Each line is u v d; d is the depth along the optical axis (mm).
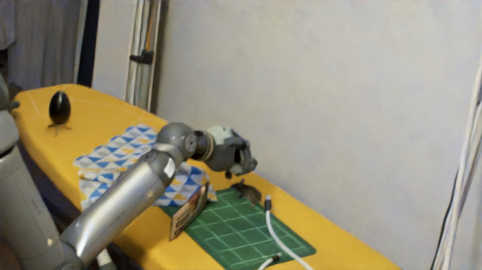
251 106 2614
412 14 2161
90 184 1993
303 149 2507
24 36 2619
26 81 2681
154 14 2449
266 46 2523
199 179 2090
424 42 2154
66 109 2177
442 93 2149
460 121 2129
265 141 2604
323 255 1873
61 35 2692
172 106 2860
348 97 2357
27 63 2659
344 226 2460
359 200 2403
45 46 2709
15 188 1376
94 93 2462
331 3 2329
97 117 2326
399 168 2288
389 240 2358
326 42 2369
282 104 2527
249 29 2555
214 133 1791
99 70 2612
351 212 2432
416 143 2234
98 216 1547
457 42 2088
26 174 1399
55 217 3251
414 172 2257
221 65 2666
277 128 2560
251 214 1982
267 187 2107
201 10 2676
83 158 2105
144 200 1606
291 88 2491
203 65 2720
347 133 2385
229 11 2596
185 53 2765
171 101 2859
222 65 2663
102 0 2536
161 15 2807
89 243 1518
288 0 2430
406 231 2312
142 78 2523
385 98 2273
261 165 2636
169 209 1951
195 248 1829
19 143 3583
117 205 1570
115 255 3248
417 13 2150
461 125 2129
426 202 2249
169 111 2876
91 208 1564
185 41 2754
